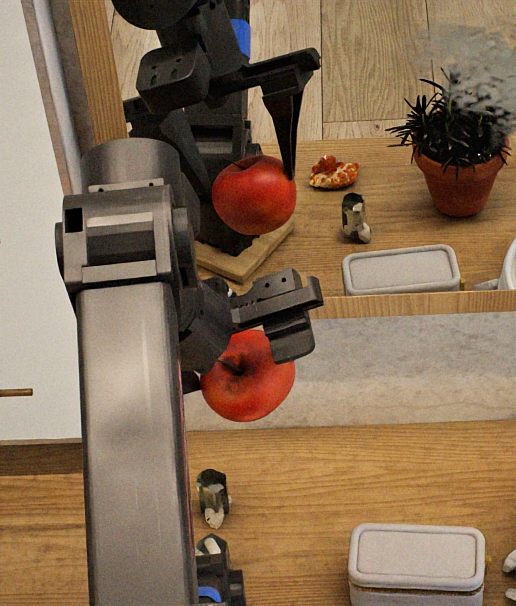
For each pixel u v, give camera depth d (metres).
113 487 0.803
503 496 1.283
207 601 0.965
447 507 1.280
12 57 1.017
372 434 1.340
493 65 1.054
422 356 1.287
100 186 0.948
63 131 1.074
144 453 0.811
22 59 1.018
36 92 1.037
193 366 1.026
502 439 1.325
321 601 1.227
